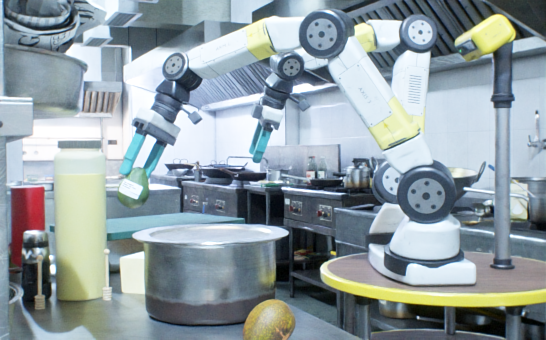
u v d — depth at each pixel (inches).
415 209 53.02
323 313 186.03
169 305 47.40
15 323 48.36
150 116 56.67
